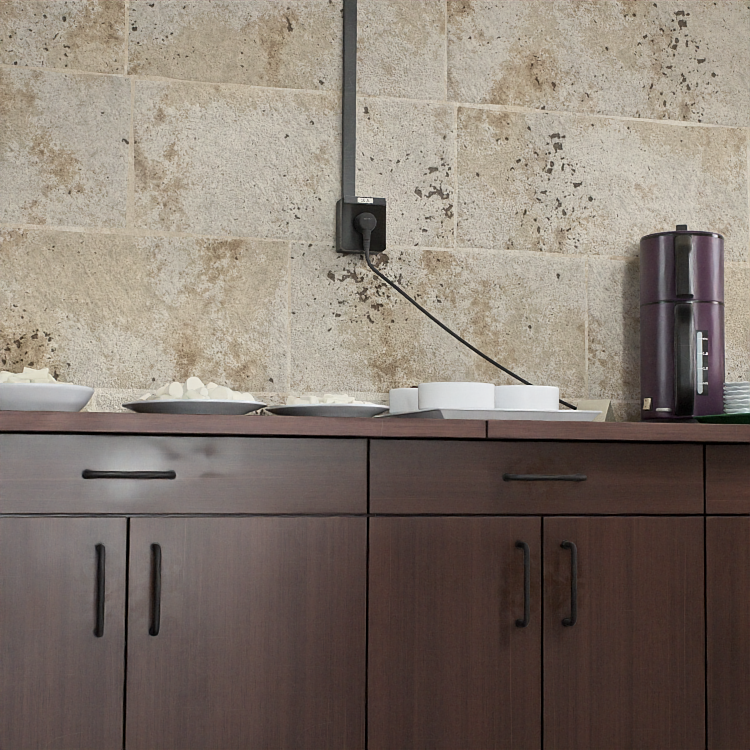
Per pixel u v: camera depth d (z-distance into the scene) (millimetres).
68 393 2174
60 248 2559
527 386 2474
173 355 2602
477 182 2790
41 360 2537
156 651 2163
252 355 2643
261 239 2667
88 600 2140
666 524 2410
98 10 2605
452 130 2781
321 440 2254
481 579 2313
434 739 2275
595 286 2844
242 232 2654
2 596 2106
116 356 2574
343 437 2321
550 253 2827
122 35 2615
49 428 2099
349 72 2712
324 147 2708
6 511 2115
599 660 2361
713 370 2705
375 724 2249
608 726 2358
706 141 2934
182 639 2175
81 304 2563
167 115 2629
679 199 2910
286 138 2688
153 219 2610
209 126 2649
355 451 2268
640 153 2890
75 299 2561
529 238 2813
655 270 2733
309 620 2231
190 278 2621
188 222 2627
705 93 2940
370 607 2259
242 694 2195
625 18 2900
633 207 2880
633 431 2349
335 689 2235
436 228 2758
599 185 2863
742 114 2960
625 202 2876
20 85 2557
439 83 2780
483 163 2796
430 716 2275
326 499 2250
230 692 2190
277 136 2684
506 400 2481
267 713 2203
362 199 2658
